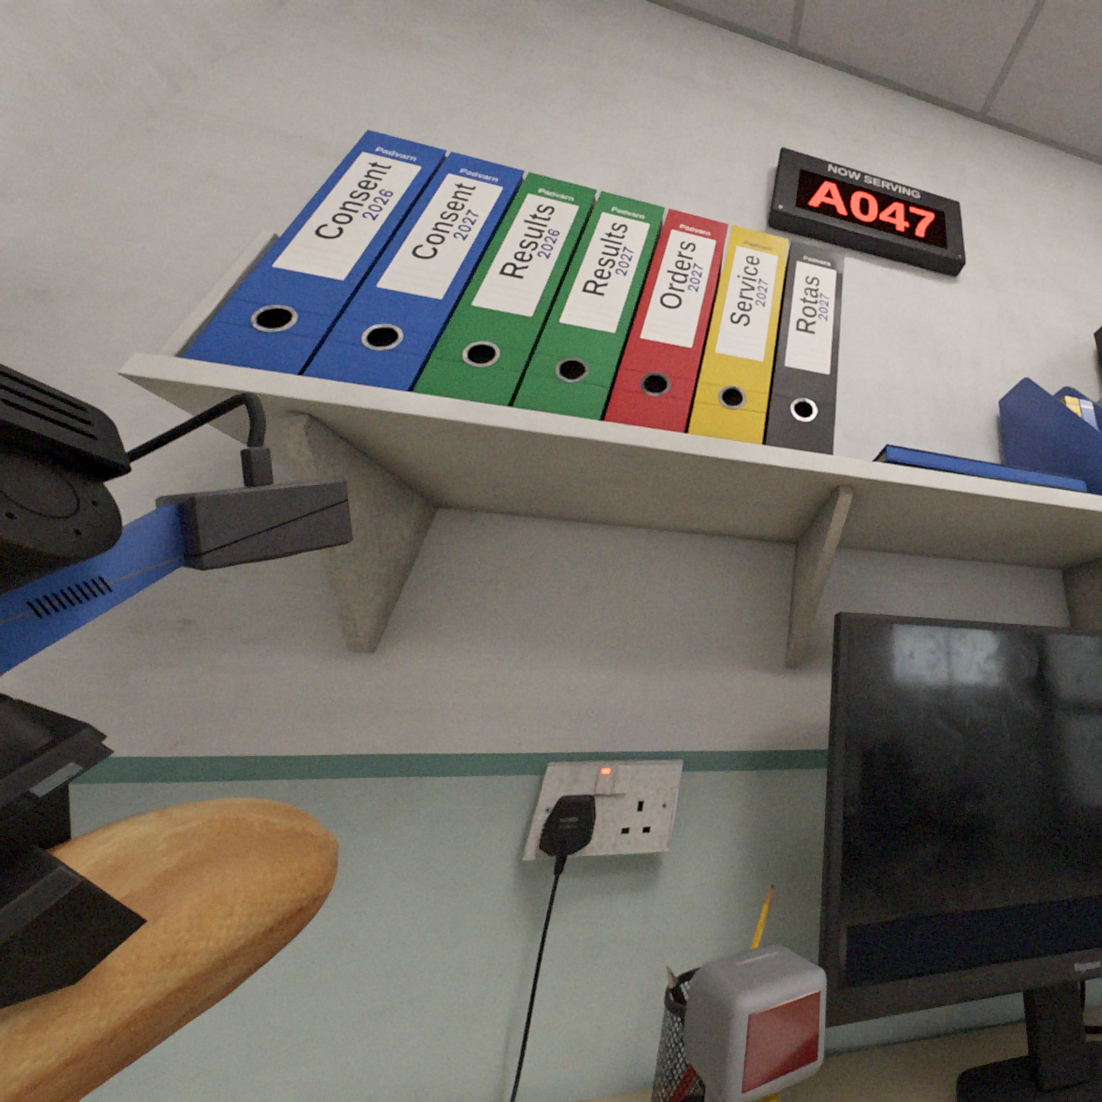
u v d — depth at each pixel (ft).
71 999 0.549
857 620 1.836
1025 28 4.454
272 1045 1.473
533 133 3.292
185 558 0.687
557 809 1.747
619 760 1.963
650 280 1.921
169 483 1.958
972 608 2.761
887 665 1.800
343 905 1.629
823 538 1.982
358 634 1.817
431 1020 1.581
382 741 1.823
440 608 2.045
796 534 2.455
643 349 1.782
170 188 2.444
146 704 1.689
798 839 2.071
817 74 4.634
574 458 1.691
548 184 1.973
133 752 1.635
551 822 1.728
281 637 1.863
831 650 2.438
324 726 1.795
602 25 3.996
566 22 3.879
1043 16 4.378
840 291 2.201
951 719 1.794
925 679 1.825
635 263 1.933
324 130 2.836
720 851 1.978
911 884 1.537
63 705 1.634
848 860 1.510
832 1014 1.350
